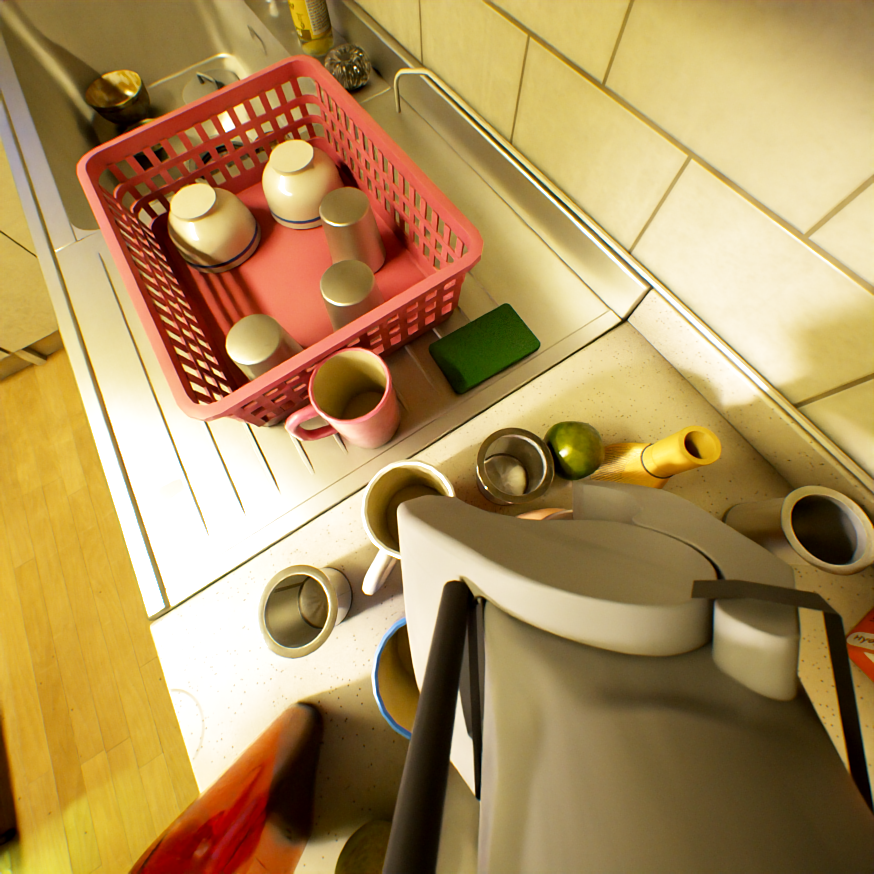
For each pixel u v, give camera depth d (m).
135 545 0.352
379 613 0.319
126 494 0.370
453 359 0.388
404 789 0.060
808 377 0.280
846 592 0.301
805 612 0.298
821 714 0.277
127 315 0.448
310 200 0.440
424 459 0.361
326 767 0.286
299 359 0.296
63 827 0.971
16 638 1.132
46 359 1.465
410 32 0.469
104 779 0.999
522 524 0.109
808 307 0.256
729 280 0.292
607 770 0.051
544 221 0.422
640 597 0.071
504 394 0.378
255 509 0.359
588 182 0.358
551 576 0.081
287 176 0.429
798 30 0.196
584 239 0.385
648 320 0.370
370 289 0.343
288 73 0.436
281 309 0.432
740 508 0.311
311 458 0.372
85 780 1.001
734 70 0.225
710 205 0.276
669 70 0.254
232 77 0.909
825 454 0.290
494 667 0.078
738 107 0.233
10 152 0.561
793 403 0.299
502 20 0.346
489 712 0.075
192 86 0.906
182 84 0.923
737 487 0.333
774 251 0.256
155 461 0.382
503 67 0.373
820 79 0.198
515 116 0.393
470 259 0.317
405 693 0.261
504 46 0.359
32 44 0.778
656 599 0.070
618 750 0.053
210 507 0.363
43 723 1.052
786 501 0.263
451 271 0.314
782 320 0.275
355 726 0.293
